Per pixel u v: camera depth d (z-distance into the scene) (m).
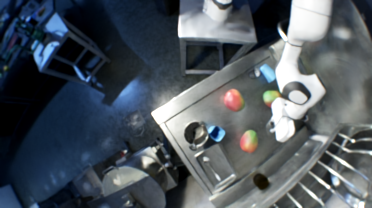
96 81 1.562
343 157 0.240
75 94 1.554
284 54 0.382
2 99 0.766
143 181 0.688
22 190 1.490
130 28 1.573
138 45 1.575
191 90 0.712
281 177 0.631
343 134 0.298
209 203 0.850
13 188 1.440
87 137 1.557
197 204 0.910
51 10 0.662
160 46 1.581
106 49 1.566
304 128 0.711
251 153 0.732
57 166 1.538
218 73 0.715
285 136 0.449
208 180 0.696
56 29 0.714
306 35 0.222
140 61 1.576
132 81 1.573
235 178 0.699
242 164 0.731
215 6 0.607
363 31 0.153
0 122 1.073
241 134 0.731
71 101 1.552
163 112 0.709
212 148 0.726
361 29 0.158
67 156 1.546
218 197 0.697
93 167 0.886
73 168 1.547
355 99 0.306
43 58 0.711
